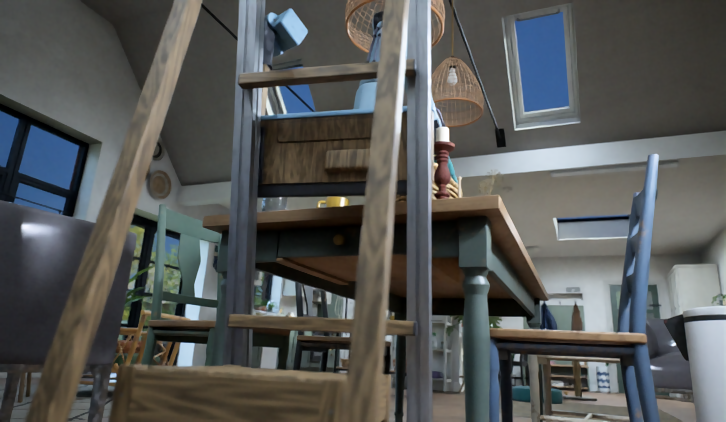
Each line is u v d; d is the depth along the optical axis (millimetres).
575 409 4867
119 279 1635
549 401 2371
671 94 4904
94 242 744
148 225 7291
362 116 1190
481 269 1236
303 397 652
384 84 759
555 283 10558
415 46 1118
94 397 1539
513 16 5222
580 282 10377
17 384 1935
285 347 2000
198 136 6984
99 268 723
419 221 1074
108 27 6498
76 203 6158
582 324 10123
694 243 8972
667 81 4862
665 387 2752
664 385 2752
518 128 5570
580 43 4945
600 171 5242
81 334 689
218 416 671
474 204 1230
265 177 1230
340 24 5612
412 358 1038
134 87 6825
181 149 7191
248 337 1158
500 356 1480
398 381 2859
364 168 1159
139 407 700
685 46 4681
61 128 5962
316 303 11060
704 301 8428
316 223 1430
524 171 5489
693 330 1809
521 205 7417
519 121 5686
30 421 638
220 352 1458
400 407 2822
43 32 5679
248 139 1188
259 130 1231
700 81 4775
